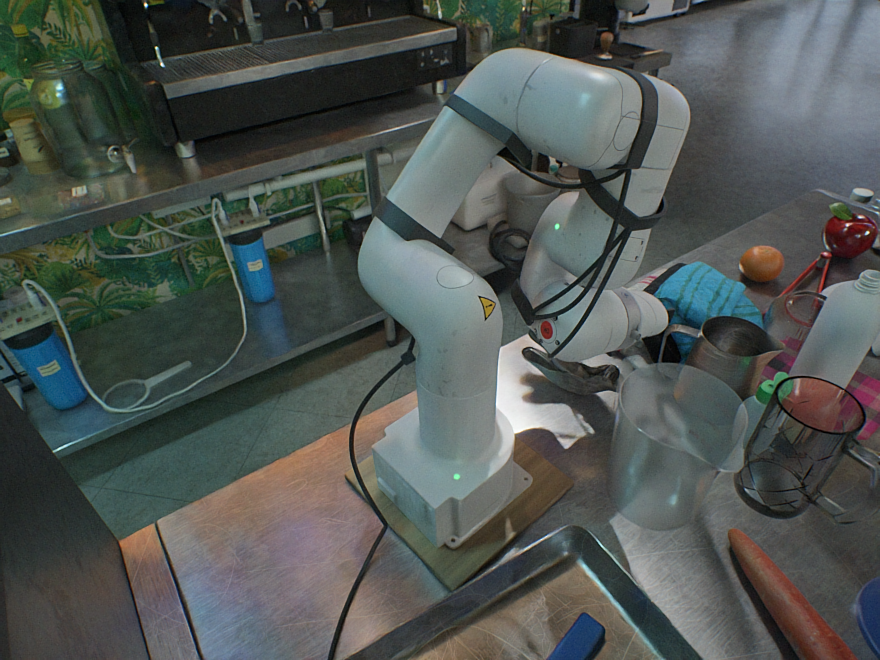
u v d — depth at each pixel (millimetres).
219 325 2066
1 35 1564
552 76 468
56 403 1733
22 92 1653
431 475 577
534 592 563
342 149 1643
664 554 593
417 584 577
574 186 547
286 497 661
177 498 1726
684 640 486
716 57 5174
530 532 617
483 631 536
